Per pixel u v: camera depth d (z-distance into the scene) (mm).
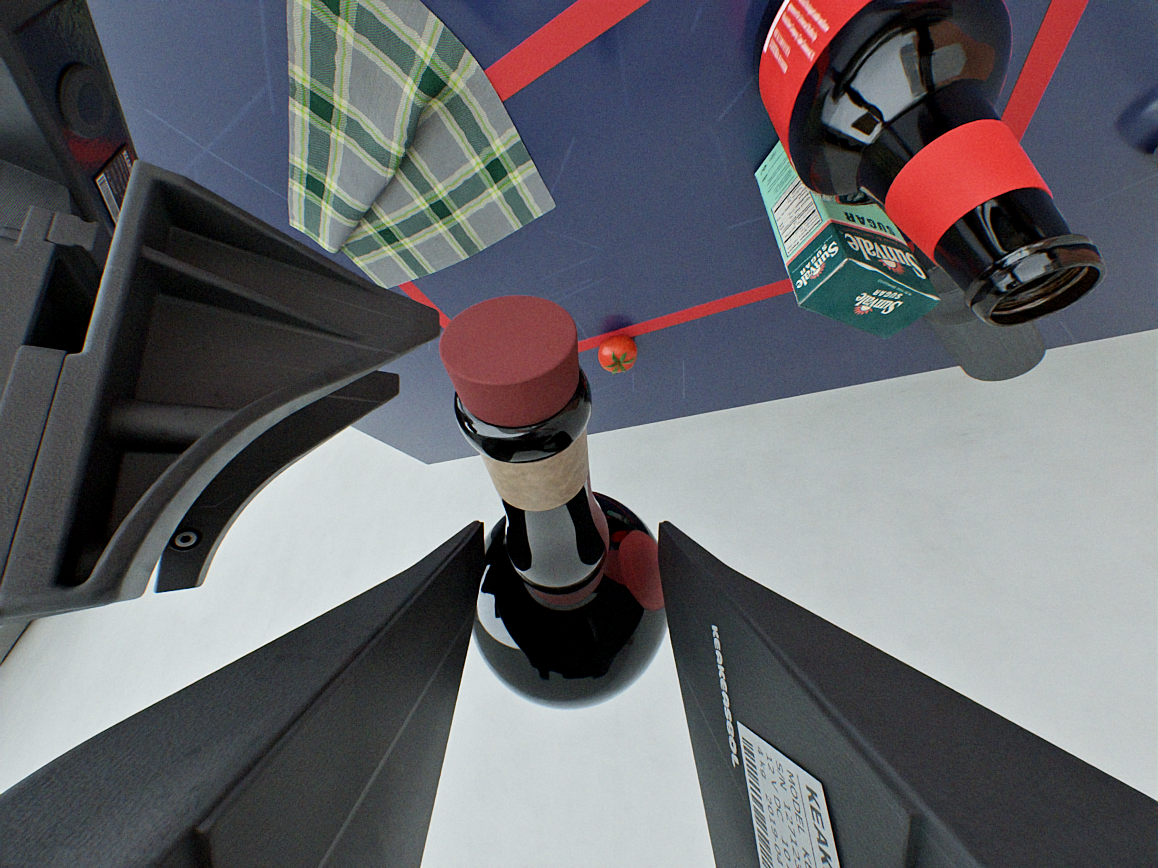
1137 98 271
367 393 182
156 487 71
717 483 718
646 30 253
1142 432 478
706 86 278
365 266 436
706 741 65
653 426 851
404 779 55
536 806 616
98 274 94
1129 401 497
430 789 64
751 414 749
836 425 661
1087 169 312
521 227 384
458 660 76
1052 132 291
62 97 89
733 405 661
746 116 292
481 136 313
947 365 538
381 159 324
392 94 287
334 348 115
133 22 263
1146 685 393
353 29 259
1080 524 468
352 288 125
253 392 98
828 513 606
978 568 494
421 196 360
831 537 589
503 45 264
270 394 93
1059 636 436
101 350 70
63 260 87
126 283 75
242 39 268
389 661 50
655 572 98
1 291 77
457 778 700
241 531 1675
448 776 710
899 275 233
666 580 88
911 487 568
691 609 72
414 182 349
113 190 115
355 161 332
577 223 378
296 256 110
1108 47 249
